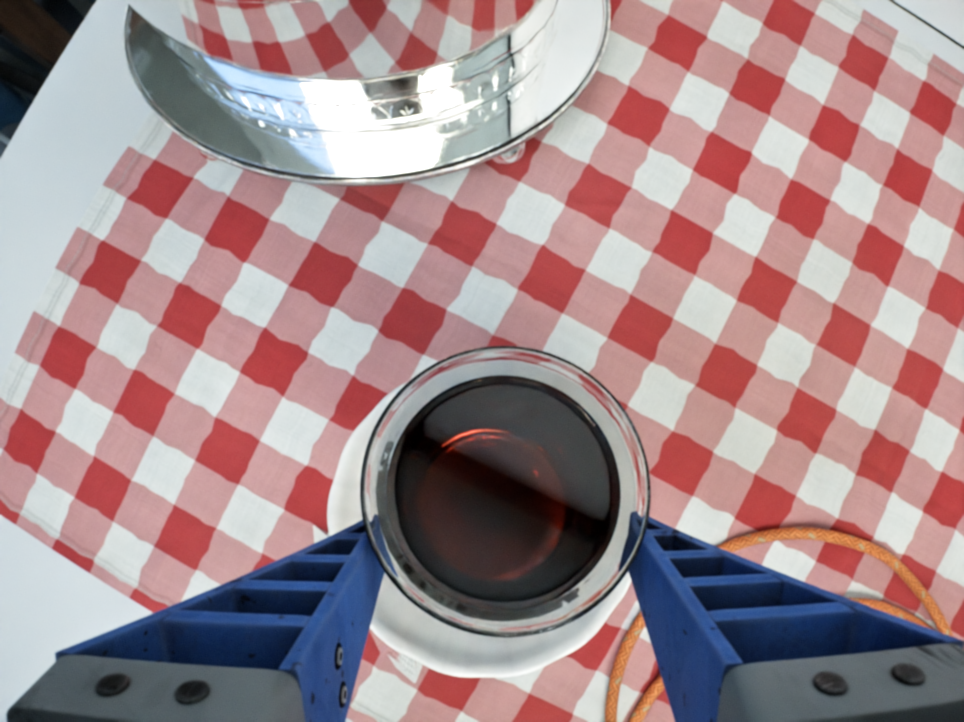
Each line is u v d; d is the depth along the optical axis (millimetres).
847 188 337
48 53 649
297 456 323
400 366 327
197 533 320
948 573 327
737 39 340
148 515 320
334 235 329
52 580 317
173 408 323
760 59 340
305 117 290
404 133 300
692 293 332
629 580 199
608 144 335
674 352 330
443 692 318
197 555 319
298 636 95
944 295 334
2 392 321
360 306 328
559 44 304
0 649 314
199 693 74
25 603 316
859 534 320
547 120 304
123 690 74
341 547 135
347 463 205
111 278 326
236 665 96
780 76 340
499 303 327
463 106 296
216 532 320
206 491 321
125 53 301
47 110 331
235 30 216
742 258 333
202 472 321
